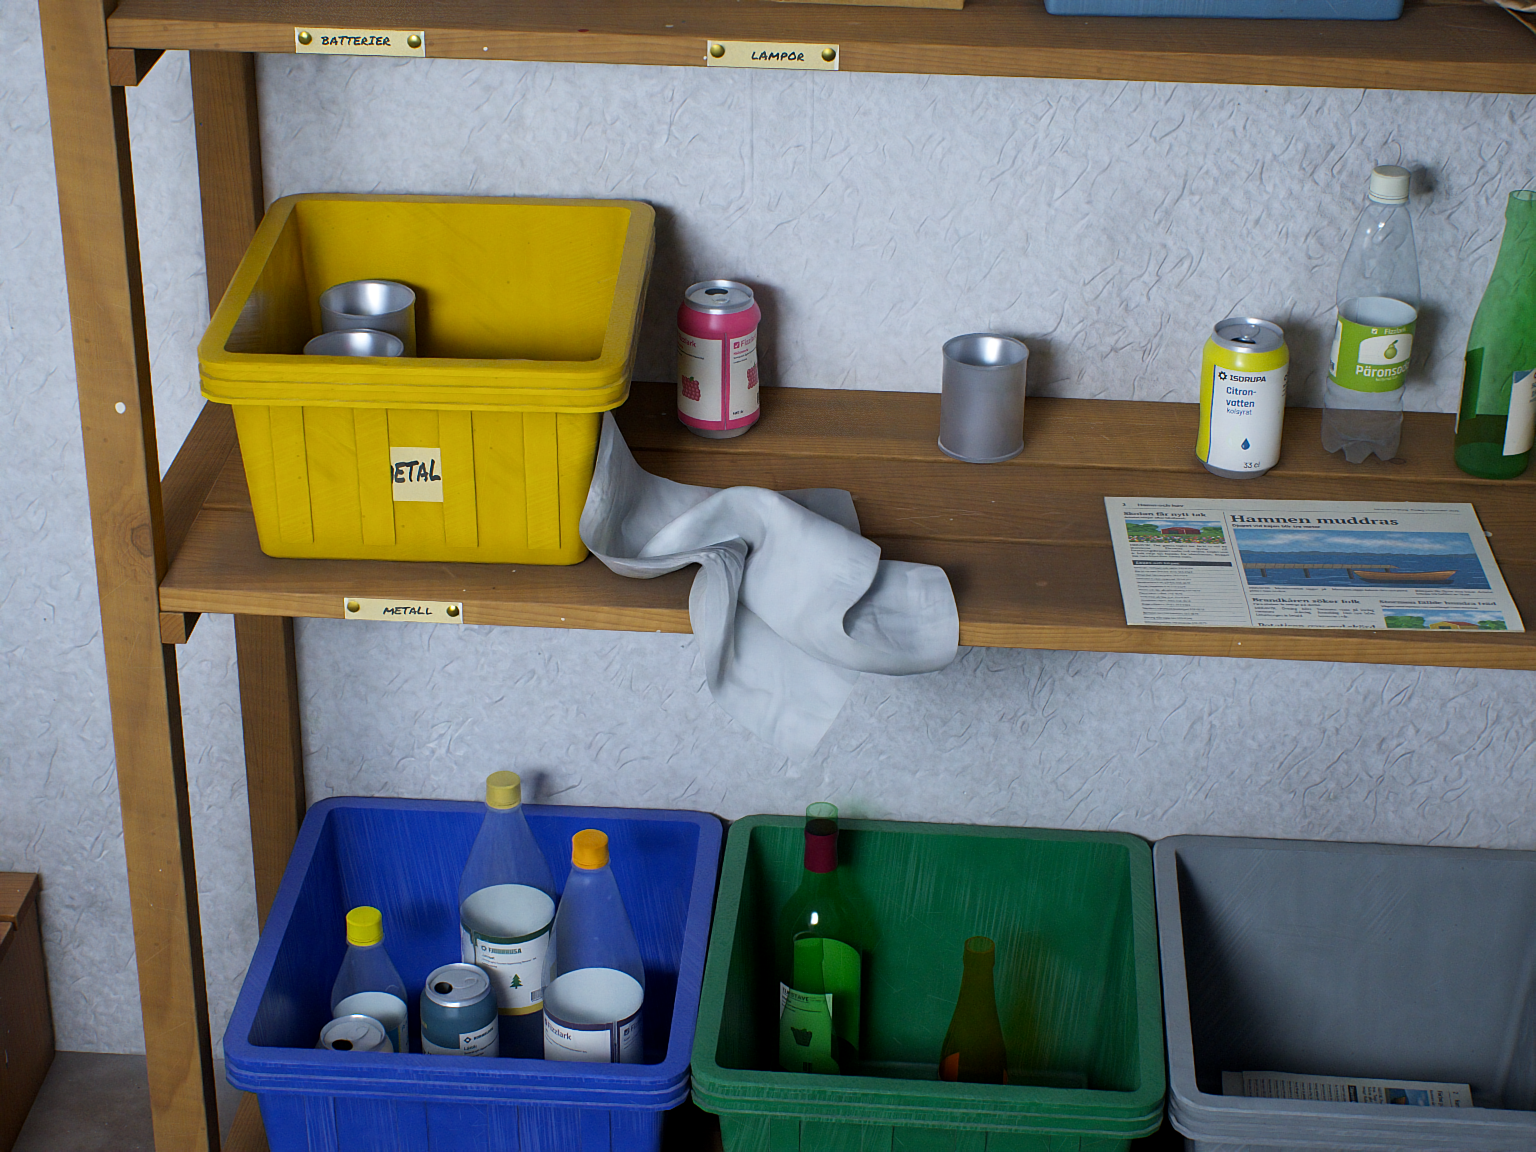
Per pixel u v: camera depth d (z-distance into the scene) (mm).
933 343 2472
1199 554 2225
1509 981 2667
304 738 2690
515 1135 2393
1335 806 2647
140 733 2224
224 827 2740
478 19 1981
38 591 2640
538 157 2422
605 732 2665
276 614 2172
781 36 1955
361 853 2698
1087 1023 2711
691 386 2380
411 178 2438
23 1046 2759
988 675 2611
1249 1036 2706
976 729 2637
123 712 2217
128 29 1976
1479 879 2631
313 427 2145
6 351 2535
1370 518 2281
